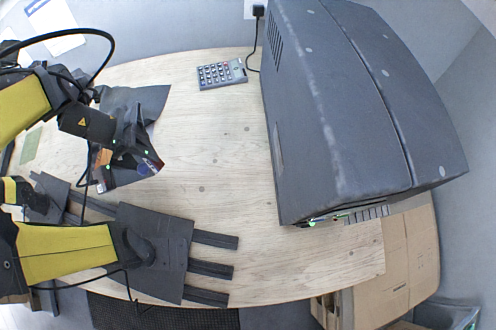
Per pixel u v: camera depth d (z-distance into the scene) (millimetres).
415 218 822
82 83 219
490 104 424
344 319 651
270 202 462
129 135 303
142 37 563
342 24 269
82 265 151
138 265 299
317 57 222
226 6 513
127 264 291
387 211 362
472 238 539
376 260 409
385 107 201
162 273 355
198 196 460
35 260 84
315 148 212
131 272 348
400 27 532
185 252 369
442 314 565
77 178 454
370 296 677
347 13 293
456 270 597
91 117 256
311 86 207
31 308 566
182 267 356
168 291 341
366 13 310
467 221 603
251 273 399
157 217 401
